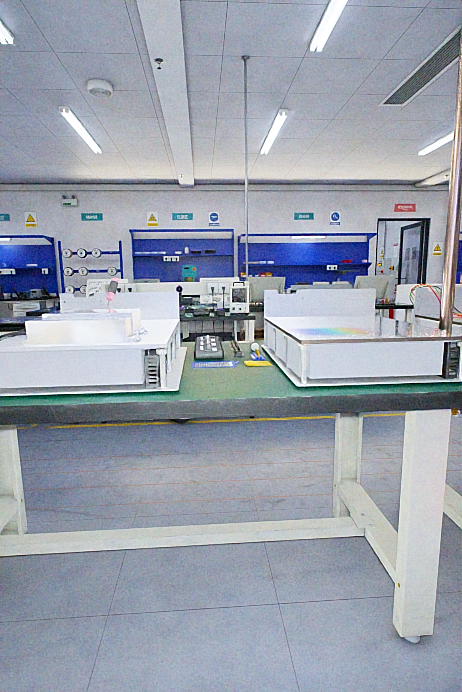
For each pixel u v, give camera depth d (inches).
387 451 101.41
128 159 220.65
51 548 55.60
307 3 96.52
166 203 281.41
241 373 48.54
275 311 64.48
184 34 108.13
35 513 76.56
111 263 285.71
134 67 124.67
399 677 44.40
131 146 199.05
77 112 157.66
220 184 281.71
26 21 101.80
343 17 101.93
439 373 43.10
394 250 360.97
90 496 82.29
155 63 117.76
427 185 283.57
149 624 51.65
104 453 102.50
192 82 134.74
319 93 144.13
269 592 56.61
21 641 49.46
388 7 98.36
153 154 212.37
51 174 249.83
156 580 59.15
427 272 302.31
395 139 194.09
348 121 170.65
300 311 64.76
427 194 292.57
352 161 230.44
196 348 61.55
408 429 44.95
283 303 64.35
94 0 94.47
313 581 58.54
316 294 64.47
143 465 95.62
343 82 136.18
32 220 277.21
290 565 61.85
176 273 288.17
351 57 120.66
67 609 54.17
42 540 55.99
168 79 127.34
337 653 47.32
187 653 47.58
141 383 41.09
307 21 103.33
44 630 50.97
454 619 51.77
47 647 48.61
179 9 94.24
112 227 281.66
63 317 43.83
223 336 299.68
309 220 290.00
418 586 47.05
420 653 47.18
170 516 75.00
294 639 49.23
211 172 250.29
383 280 194.70
